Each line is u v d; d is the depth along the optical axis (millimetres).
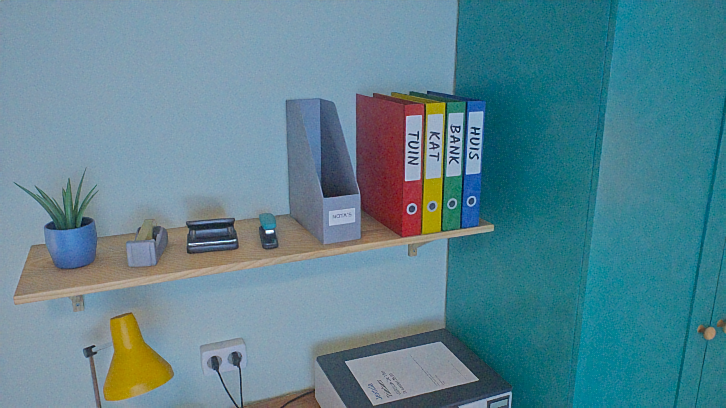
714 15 1234
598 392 1396
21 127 1284
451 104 1362
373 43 1559
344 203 1350
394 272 1772
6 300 1361
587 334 1317
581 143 1241
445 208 1430
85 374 1478
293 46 1477
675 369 1495
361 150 1573
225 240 1326
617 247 1296
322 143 1542
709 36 1244
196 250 1298
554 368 1403
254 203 1541
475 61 1567
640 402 1472
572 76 1244
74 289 1127
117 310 1469
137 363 1166
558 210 1330
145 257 1220
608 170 1215
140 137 1387
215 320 1580
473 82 1586
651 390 1477
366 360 1602
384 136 1428
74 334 1442
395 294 1794
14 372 1408
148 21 1331
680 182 1324
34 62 1263
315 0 1469
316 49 1502
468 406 1438
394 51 1589
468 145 1410
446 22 1629
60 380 1457
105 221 1404
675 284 1409
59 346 1435
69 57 1287
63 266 1207
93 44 1299
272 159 1530
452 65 1671
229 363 1586
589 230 1249
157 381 1167
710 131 1320
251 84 1459
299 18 1465
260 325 1638
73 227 1211
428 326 1877
